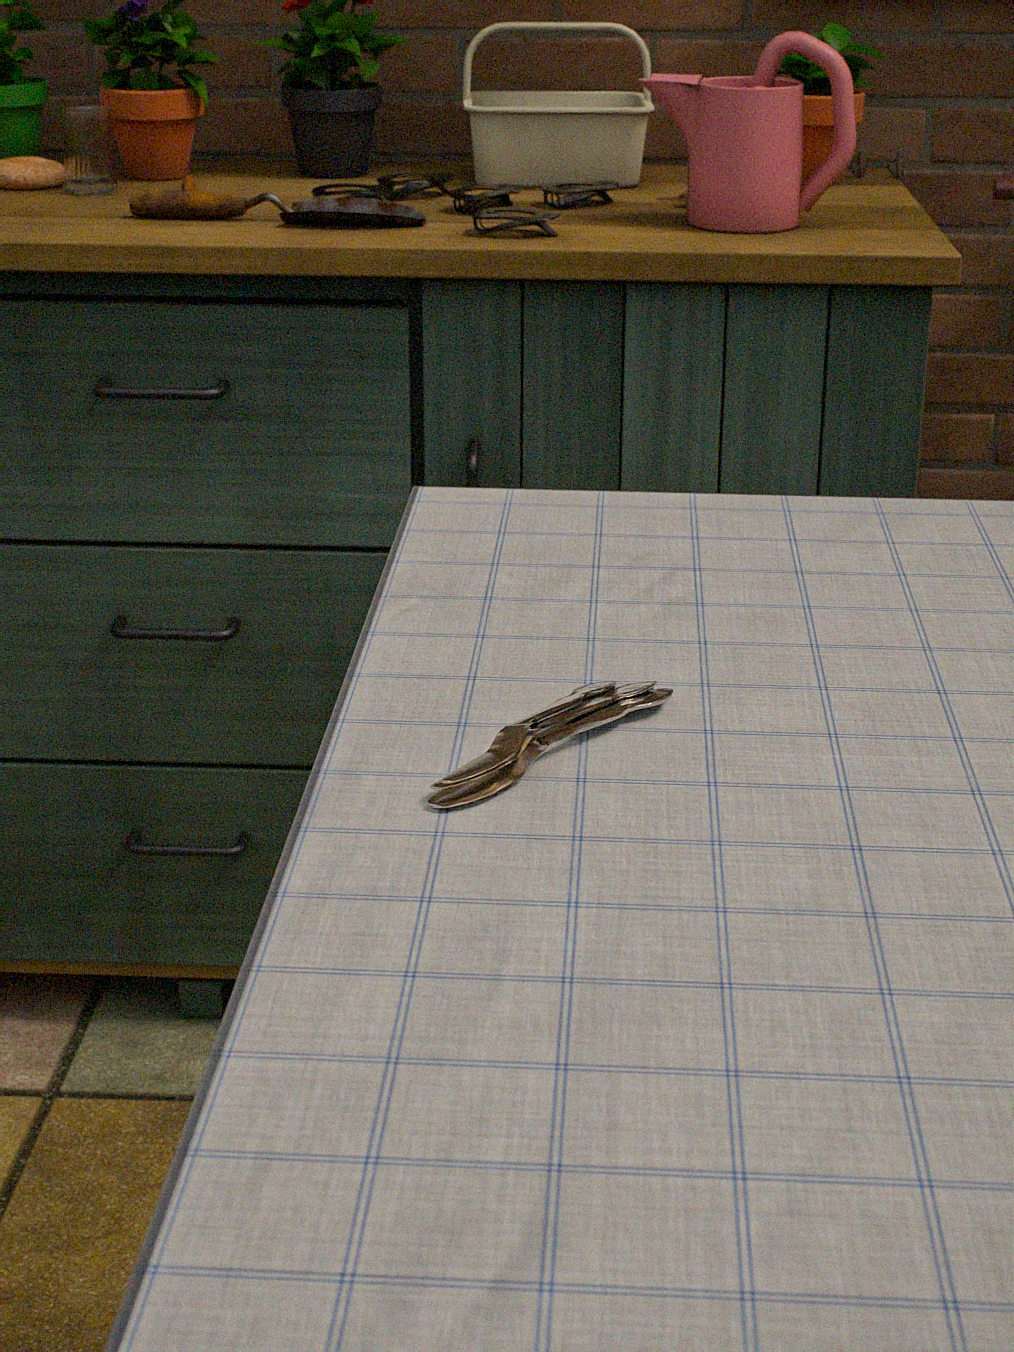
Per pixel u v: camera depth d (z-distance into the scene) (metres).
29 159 2.344
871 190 2.341
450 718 1.054
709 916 0.863
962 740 1.033
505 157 2.317
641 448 2.090
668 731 1.040
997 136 2.492
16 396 2.101
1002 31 2.448
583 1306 0.634
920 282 1.993
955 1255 0.658
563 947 0.838
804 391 2.060
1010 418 2.619
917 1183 0.693
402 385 2.077
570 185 2.334
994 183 2.367
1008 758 1.013
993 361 2.593
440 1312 0.631
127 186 2.333
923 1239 0.665
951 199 2.523
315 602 2.168
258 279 2.063
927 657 1.136
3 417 2.109
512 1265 0.652
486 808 0.957
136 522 2.145
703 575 1.260
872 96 2.483
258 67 2.504
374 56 2.382
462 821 0.944
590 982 0.813
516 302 2.041
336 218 2.088
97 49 2.505
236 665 2.199
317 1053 0.764
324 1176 0.694
